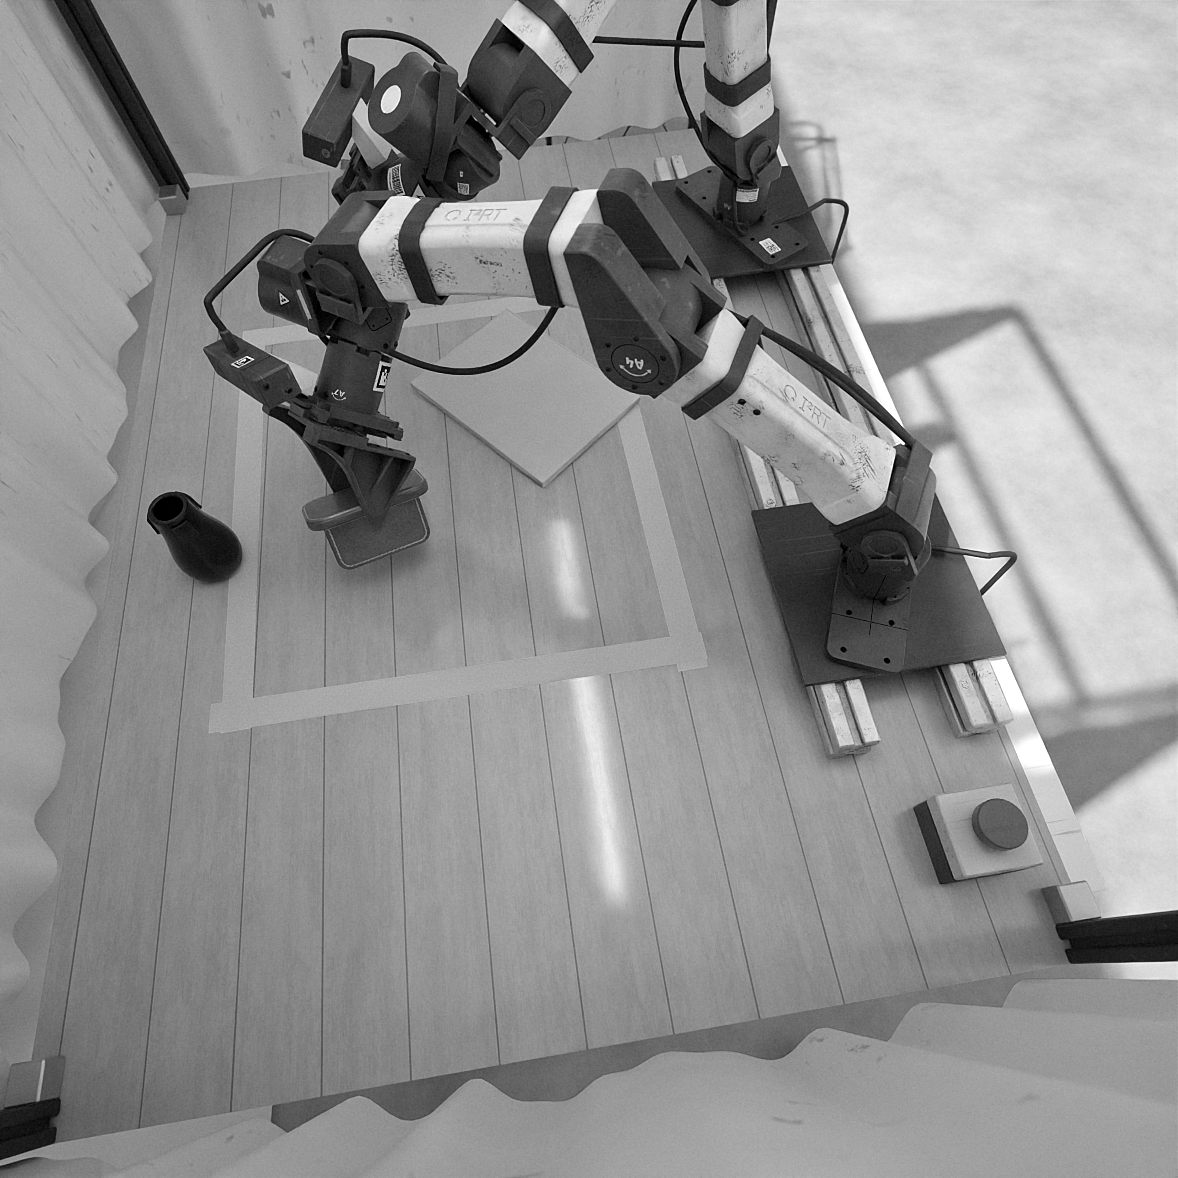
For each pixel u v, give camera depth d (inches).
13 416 28.98
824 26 113.23
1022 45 109.68
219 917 25.86
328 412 25.11
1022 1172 9.81
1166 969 54.97
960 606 28.57
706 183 39.74
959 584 28.99
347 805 27.50
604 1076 23.20
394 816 27.28
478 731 28.66
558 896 25.91
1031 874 25.87
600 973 24.79
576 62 26.06
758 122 32.88
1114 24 111.61
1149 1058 12.68
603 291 19.38
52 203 33.38
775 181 40.29
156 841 27.08
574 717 28.82
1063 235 91.00
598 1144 13.85
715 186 39.61
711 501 33.20
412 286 22.72
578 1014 24.27
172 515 29.91
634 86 43.89
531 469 33.72
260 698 29.46
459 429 35.39
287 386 23.13
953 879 24.73
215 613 31.24
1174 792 60.71
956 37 111.04
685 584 31.33
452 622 30.79
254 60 39.92
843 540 25.54
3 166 30.53
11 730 26.11
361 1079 23.60
